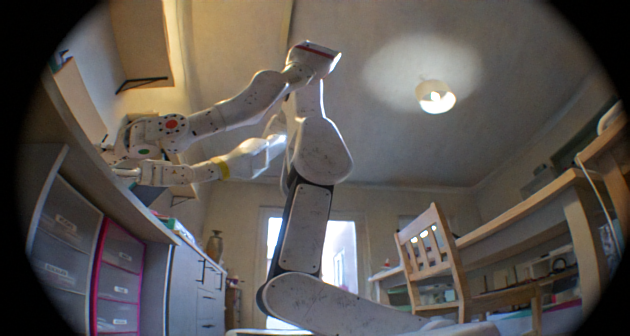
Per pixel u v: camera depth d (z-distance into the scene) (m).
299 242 0.636
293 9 1.628
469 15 1.576
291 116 0.929
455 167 3.797
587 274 0.402
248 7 1.594
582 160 0.434
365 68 2.237
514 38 1.691
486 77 2.209
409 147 3.352
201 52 1.960
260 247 3.466
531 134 2.986
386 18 1.724
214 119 0.612
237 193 3.801
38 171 0.282
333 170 0.726
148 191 1.280
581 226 0.471
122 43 0.934
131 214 0.641
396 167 3.789
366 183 4.170
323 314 0.510
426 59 2.097
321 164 0.725
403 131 3.063
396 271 1.544
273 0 1.555
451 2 1.488
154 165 0.766
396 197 4.180
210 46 1.914
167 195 2.141
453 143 3.257
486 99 2.496
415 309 1.055
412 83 2.383
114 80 1.060
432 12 1.616
